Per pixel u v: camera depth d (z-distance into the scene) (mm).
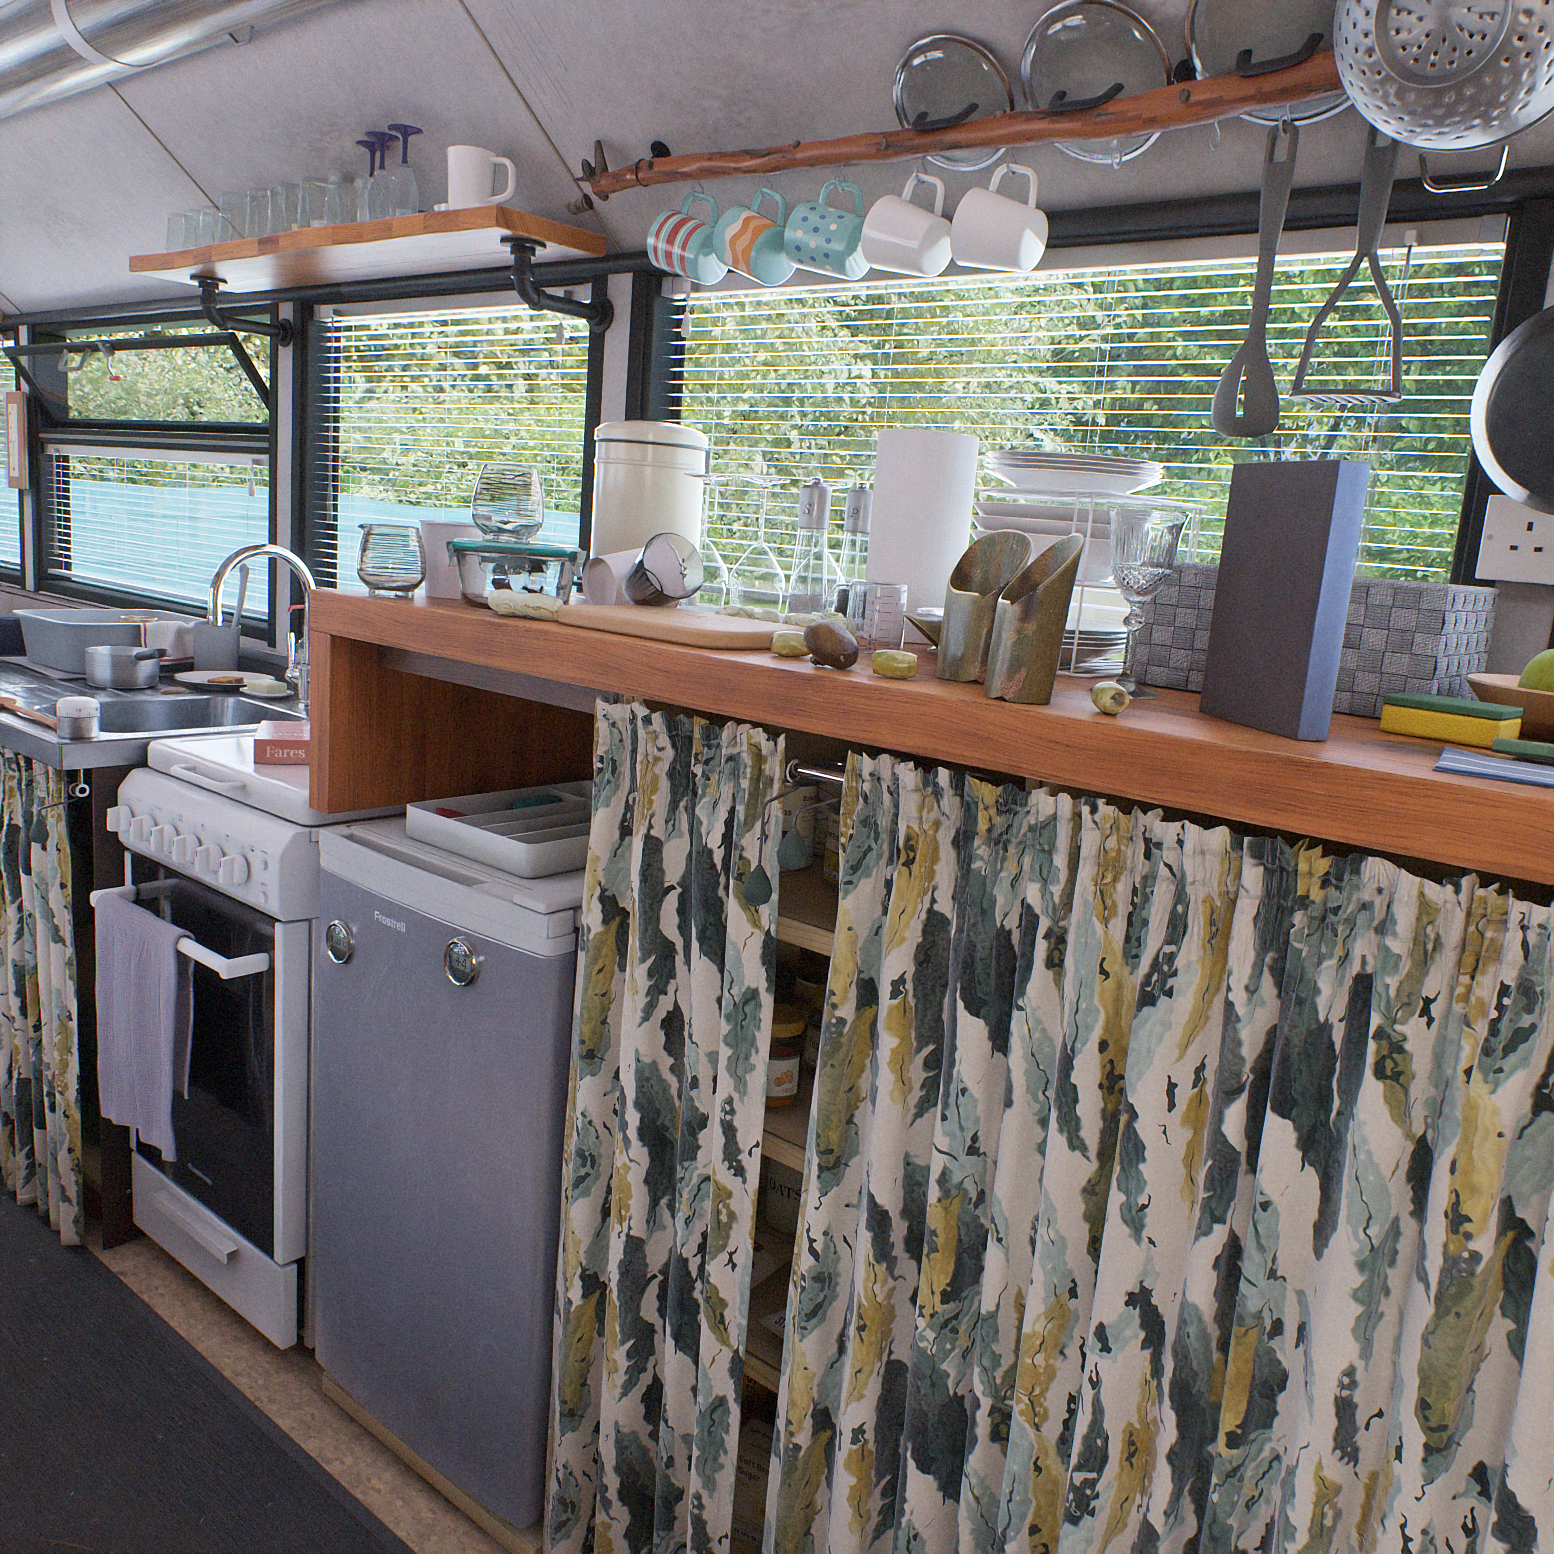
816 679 1219
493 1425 1630
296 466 2818
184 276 2645
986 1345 1177
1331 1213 975
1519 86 1081
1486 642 1348
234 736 2214
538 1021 1501
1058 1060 1095
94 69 2196
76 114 2599
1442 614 1175
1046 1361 1126
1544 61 1065
